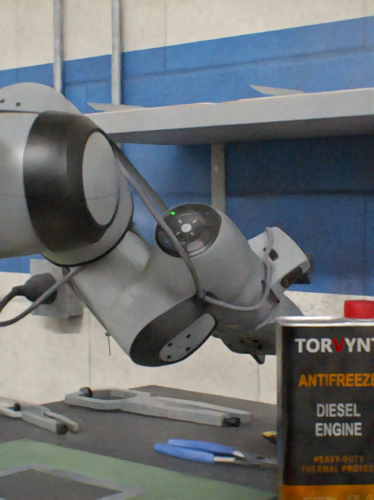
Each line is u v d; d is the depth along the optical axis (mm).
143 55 1885
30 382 2135
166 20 1844
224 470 1257
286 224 1679
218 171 1765
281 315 1268
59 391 2074
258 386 1729
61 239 780
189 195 1820
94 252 977
